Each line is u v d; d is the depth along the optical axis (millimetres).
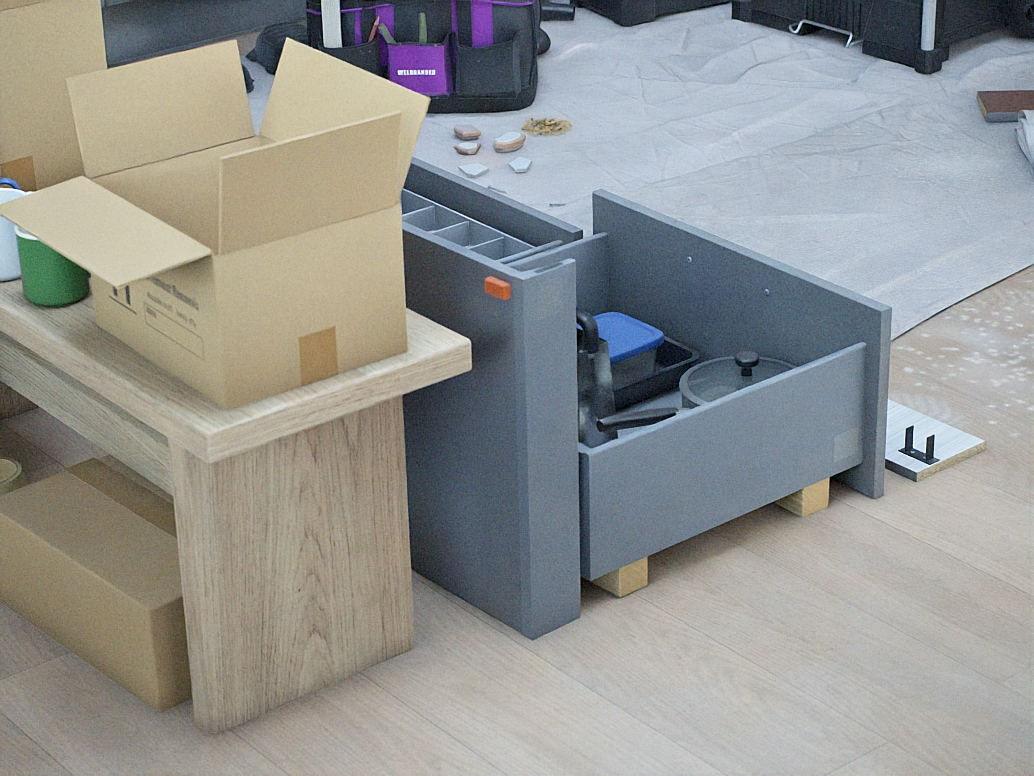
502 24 4777
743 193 4426
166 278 2683
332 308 2694
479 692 2965
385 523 2955
